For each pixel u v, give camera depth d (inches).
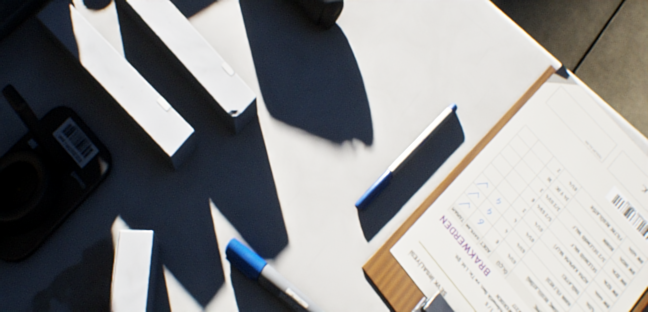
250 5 30.45
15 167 25.90
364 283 26.18
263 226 26.76
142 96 26.96
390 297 25.93
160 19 28.29
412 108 29.06
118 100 26.83
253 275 25.46
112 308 23.86
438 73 29.76
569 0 67.56
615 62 65.24
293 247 26.53
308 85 29.16
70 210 26.08
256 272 25.38
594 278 26.66
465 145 28.58
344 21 30.44
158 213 26.70
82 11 29.81
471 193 27.65
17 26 29.34
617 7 67.70
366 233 26.92
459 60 30.07
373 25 30.46
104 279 25.63
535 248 26.96
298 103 28.82
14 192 26.16
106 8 29.94
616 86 64.28
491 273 26.48
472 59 30.13
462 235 26.98
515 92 29.65
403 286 26.11
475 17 30.95
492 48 30.40
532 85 29.70
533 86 29.68
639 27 66.89
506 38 30.64
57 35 27.72
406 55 30.00
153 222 26.55
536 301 26.19
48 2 29.87
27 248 25.41
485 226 27.17
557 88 29.68
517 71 30.05
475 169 28.05
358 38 30.17
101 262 25.86
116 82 27.11
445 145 28.52
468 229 27.08
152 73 28.91
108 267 25.81
